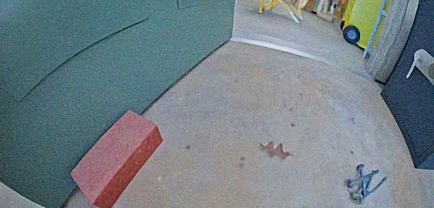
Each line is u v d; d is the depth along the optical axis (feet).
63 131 0.569
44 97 0.424
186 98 1.382
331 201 0.736
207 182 0.867
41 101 0.411
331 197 0.755
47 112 0.455
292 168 0.930
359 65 2.402
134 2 0.707
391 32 1.311
